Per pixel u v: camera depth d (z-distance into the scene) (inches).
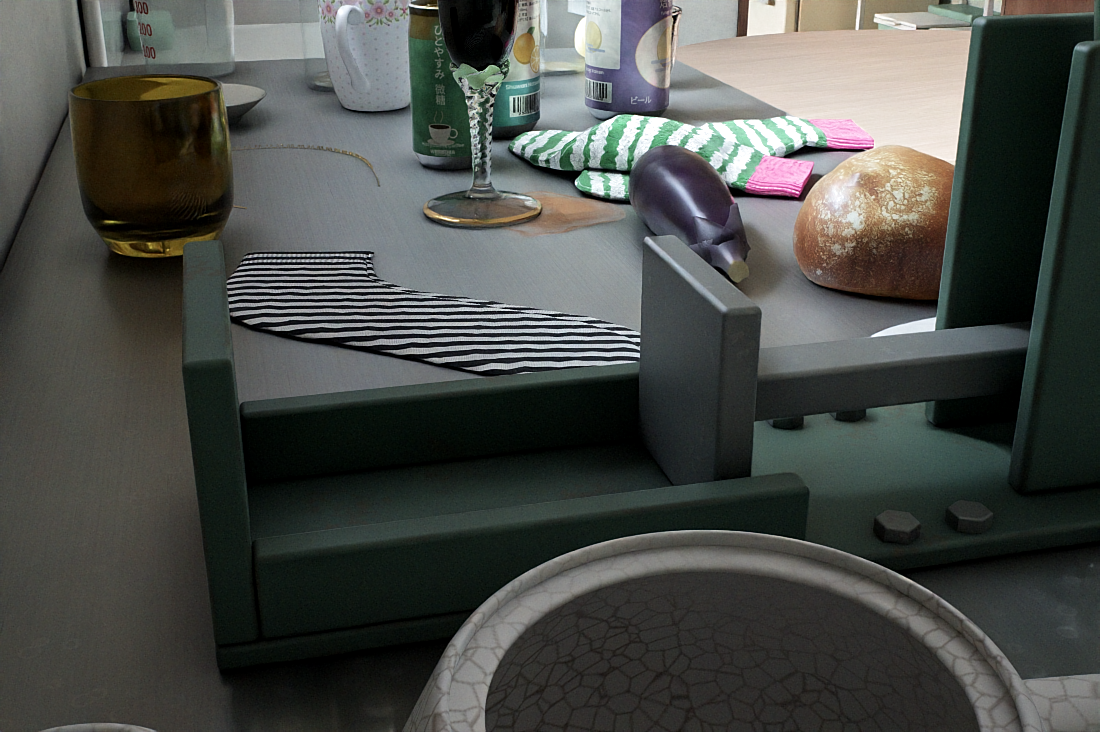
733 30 108.65
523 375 17.59
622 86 38.23
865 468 17.29
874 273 24.15
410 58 32.87
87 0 48.48
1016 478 16.55
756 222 29.16
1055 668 13.70
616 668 10.94
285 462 16.81
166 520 16.59
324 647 13.77
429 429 17.16
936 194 23.97
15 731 12.72
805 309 23.90
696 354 15.17
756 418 15.97
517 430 17.50
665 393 16.43
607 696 11.07
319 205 30.41
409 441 17.15
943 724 10.00
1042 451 16.31
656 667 11.03
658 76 38.44
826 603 9.99
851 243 24.08
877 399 16.33
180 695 13.25
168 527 16.43
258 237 28.03
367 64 39.39
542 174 33.16
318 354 21.82
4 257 27.57
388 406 16.88
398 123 38.84
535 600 9.22
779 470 17.23
